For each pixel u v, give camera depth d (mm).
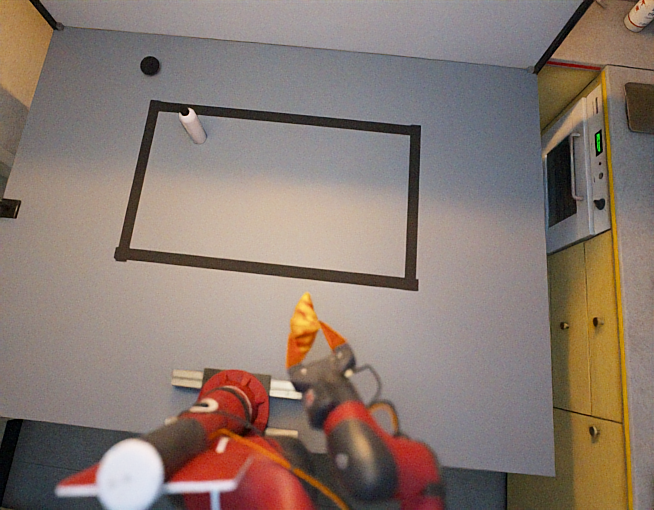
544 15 1179
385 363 1153
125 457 490
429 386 1138
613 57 1393
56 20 1401
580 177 1474
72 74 1376
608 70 1380
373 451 544
